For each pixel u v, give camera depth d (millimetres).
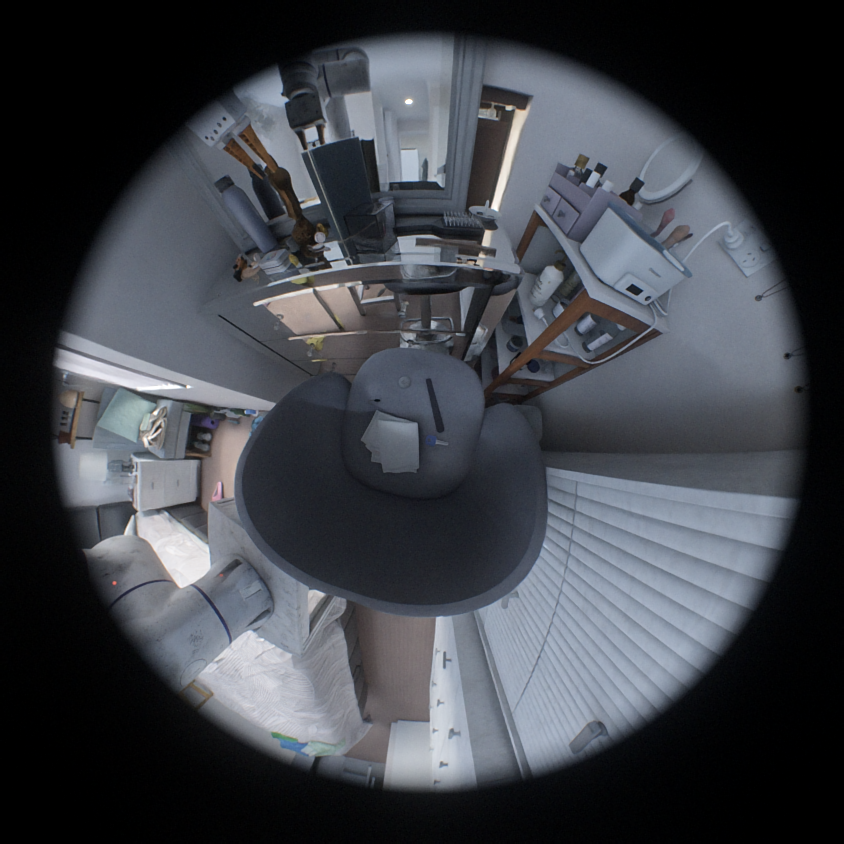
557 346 453
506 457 282
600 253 173
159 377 269
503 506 221
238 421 993
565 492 191
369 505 304
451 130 124
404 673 605
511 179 243
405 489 344
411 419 366
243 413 940
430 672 613
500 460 292
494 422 359
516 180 243
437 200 276
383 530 245
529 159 180
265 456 185
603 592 88
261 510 145
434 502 339
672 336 202
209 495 848
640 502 88
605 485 122
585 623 87
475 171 257
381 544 207
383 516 284
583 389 540
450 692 210
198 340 300
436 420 364
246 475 149
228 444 952
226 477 896
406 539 233
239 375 491
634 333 298
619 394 380
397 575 151
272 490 178
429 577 152
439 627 621
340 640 444
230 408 922
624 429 359
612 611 69
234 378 469
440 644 515
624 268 154
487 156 211
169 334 203
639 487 86
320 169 130
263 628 169
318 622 262
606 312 240
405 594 125
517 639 171
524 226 375
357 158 150
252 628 132
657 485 71
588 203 151
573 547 150
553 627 122
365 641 682
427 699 508
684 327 169
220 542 213
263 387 628
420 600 120
